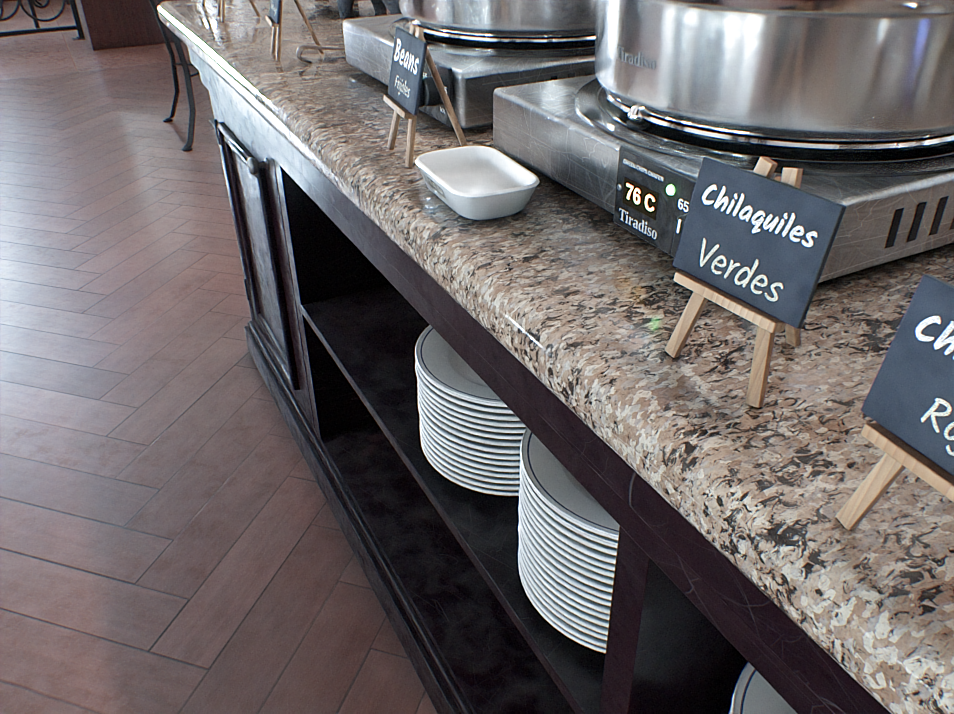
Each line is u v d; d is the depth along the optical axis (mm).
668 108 636
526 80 915
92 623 1479
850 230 561
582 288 592
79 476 1832
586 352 518
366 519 1533
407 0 1012
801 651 449
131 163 3710
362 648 1426
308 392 1728
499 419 999
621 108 702
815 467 418
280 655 1415
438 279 679
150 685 1367
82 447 1922
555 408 644
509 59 933
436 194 740
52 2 7922
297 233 1495
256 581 1560
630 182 642
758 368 456
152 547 1640
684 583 564
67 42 6181
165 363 2237
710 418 455
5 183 3498
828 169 588
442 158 776
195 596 1530
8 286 2652
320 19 1582
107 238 2979
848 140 595
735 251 455
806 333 534
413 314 1532
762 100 588
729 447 433
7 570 1591
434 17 978
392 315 1530
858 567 360
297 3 1258
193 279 2682
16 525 1699
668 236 617
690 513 433
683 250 486
